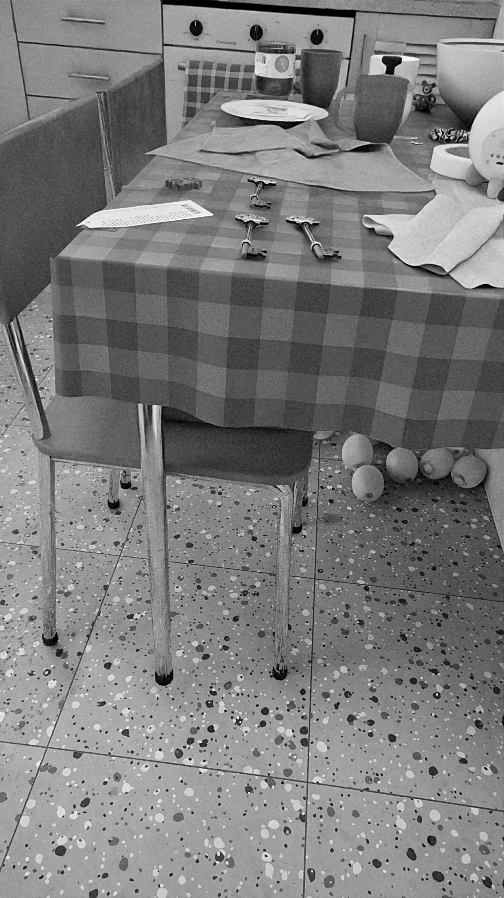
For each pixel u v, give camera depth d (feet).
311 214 2.386
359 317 1.925
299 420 2.127
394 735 3.366
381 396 2.052
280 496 2.824
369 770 3.213
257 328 1.965
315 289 1.889
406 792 3.139
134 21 6.672
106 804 3.022
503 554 4.470
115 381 2.128
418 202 2.581
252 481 2.731
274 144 3.057
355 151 3.233
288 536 2.961
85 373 2.121
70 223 2.918
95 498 4.706
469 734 3.395
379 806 3.080
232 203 2.443
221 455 2.795
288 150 2.977
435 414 2.034
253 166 2.890
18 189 2.404
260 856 2.883
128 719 3.357
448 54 3.685
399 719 3.439
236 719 3.387
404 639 3.851
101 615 3.873
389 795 3.123
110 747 3.235
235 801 3.061
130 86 3.488
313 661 3.694
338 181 2.682
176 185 2.525
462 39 4.075
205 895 2.755
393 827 3.010
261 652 3.723
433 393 2.000
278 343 1.990
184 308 1.963
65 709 3.384
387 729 3.390
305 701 3.491
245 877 2.815
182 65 6.687
